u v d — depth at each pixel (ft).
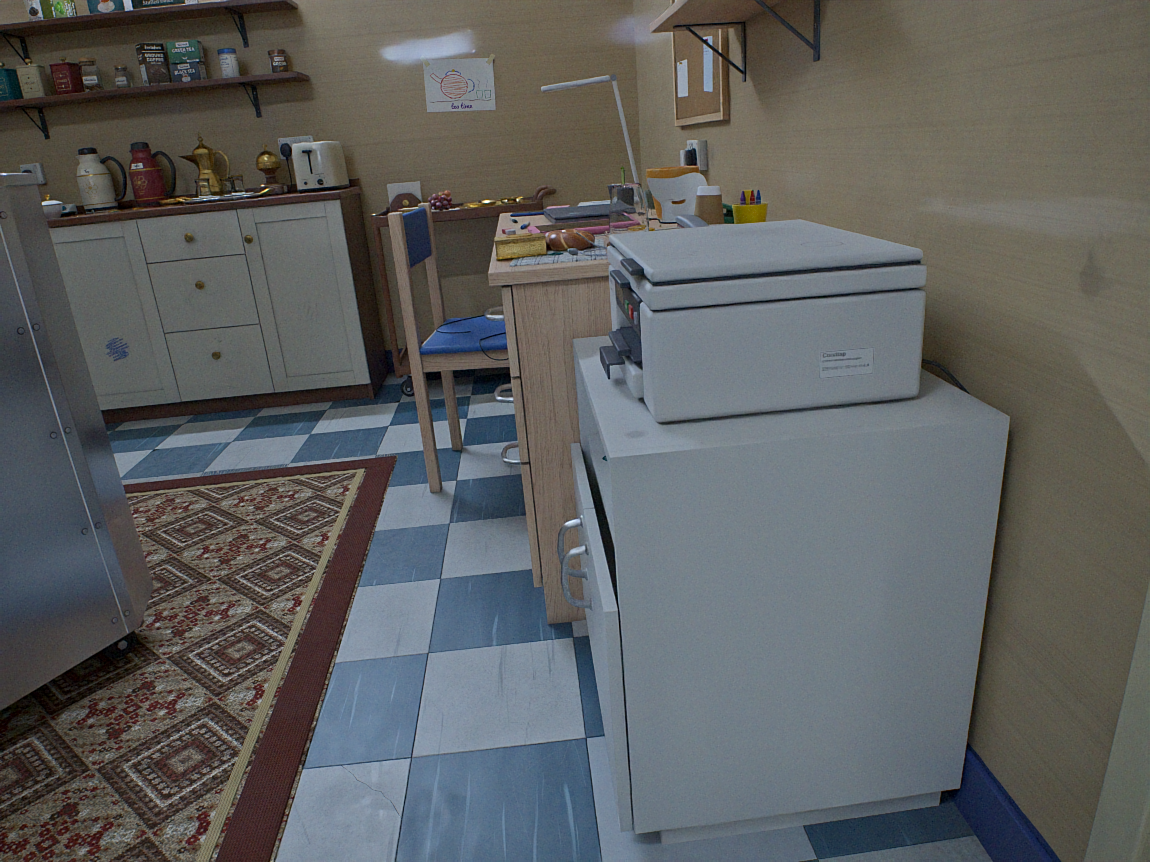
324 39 10.610
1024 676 3.145
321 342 10.594
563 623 5.480
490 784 4.117
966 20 3.076
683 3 4.979
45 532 4.616
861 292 3.083
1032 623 3.060
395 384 11.605
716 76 6.766
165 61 10.252
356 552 6.669
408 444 9.135
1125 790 2.530
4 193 4.228
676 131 8.840
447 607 5.783
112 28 10.318
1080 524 2.722
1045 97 2.665
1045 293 2.790
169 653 5.439
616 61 11.029
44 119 10.605
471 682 4.938
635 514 2.986
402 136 11.131
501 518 7.119
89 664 5.370
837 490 3.026
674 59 8.320
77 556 4.806
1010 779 3.306
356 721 4.661
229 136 10.925
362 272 10.988
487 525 7.007
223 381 10.633
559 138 11.323
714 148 7.251
